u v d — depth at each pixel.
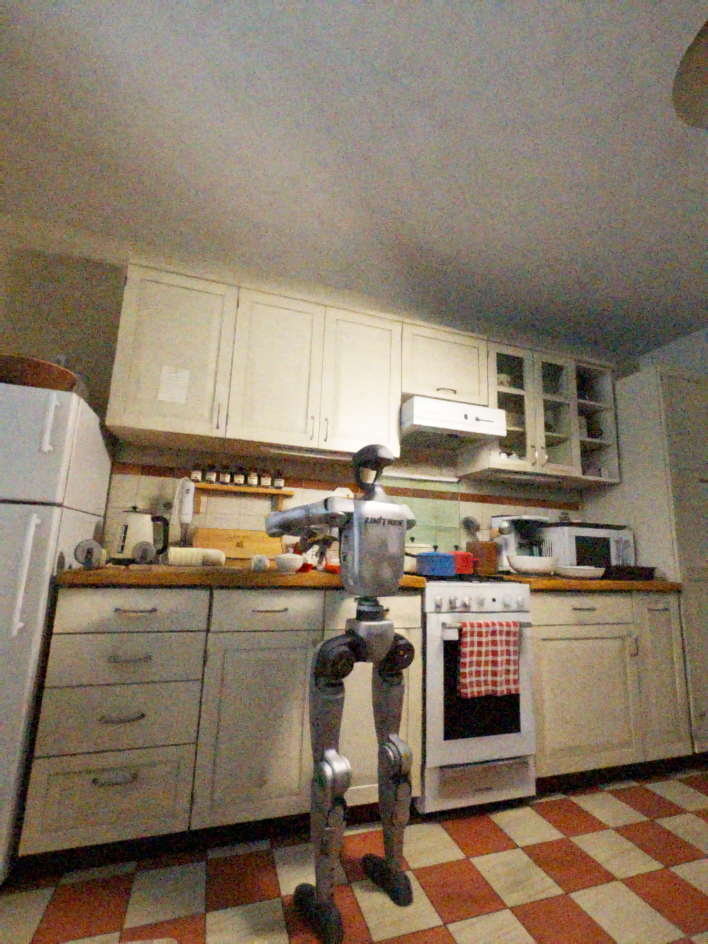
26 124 1.543
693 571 2.157
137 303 1.749
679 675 2.015
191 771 1.338
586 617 1.901
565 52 1.262
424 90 1.380
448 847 1.428
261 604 1.481
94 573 1.319
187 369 1.771
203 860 1.330
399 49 1.270
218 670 1.407
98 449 1.674
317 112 1.462
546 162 1.615
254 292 1.915
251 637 1.454
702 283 2.277
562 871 1.338
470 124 1.483
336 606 1.561
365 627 1.237
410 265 2.221
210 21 1.220
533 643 1.795
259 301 1.915
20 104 1.472
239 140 1.573
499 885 1.271
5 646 1.206
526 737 1.688
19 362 1.384
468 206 1.832
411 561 1.974
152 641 1.361
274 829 1.446
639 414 2.406
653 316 2.599
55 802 1.224
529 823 1.574
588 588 1.898
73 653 1.291
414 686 1.605
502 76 1.332
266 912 1.146
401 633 1.622
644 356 3.074
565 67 1.301
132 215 1.952
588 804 1.710
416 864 1.344
